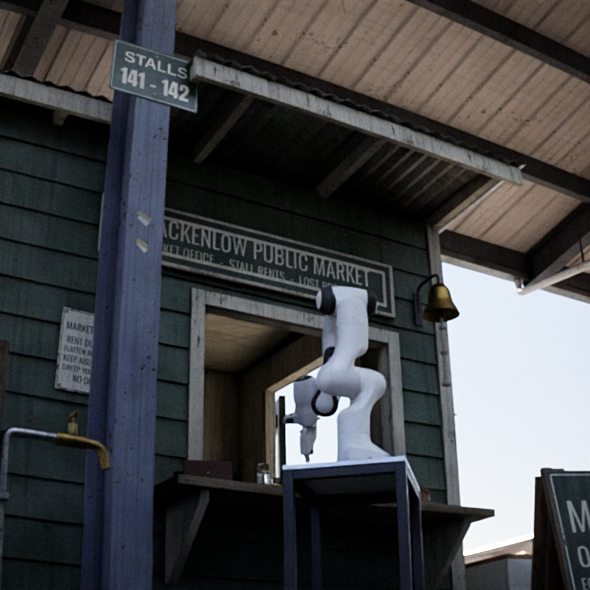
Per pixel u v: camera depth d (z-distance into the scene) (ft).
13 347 11.185
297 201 14.326
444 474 13.883
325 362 11.565
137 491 9.754
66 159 12.532
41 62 21.581
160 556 11.189
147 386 10.261
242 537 11.831
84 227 12.312
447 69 23.398
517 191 27.703
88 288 11.997
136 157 11.268
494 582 13.598
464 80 23.772
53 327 11.581
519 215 28.655
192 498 10.808
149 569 9.498
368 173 14.537
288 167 14.316
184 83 12.043
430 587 12.746
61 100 12.279
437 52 22.891
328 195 14.553
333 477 9.746
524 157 26.315
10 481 10.591
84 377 11.496
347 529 12.686
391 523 12.738
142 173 11.230
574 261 31.161
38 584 10.294
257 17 21.381
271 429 18.948
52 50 21.384
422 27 22.177
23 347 11.255
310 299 13.676
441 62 23.181
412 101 24.210
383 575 12.696
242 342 18.879
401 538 9.290
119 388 10.081
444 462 13.942
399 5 21.565
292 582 9.344
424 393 14.268
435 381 14.443
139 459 9.900
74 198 12.379
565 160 26.772
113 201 11.891
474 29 21.609
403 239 15.165
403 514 9.382
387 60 22.966
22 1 19.471
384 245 14.932
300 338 18.299
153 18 12.200
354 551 12.630
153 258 10.886
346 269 14.171
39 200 12.085
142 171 11.240
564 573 9.463
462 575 13.328
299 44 22.208
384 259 14.798
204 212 13.363
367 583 12.510
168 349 12.309
